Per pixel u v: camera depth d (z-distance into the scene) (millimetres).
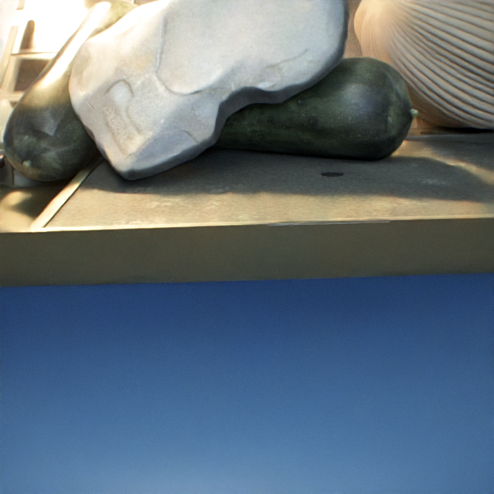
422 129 532
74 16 626
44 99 475
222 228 346
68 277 357
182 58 440
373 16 476
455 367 443
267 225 345
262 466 415
